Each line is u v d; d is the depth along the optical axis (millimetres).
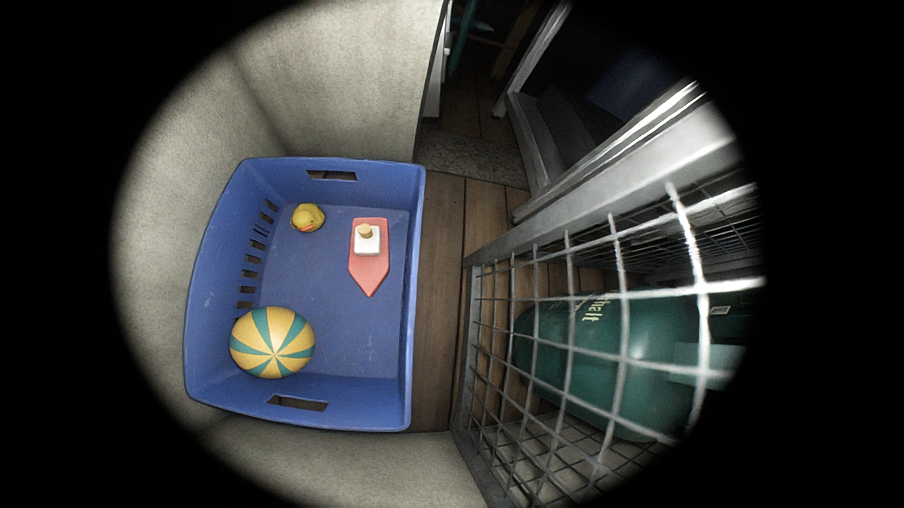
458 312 413
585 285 496
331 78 219
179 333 166
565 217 155
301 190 340
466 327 361
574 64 1754
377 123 333
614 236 116
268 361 194
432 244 436
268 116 276
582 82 1342
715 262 324
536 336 186
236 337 190
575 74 1440
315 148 397
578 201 140
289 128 321
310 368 305
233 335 192
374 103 283
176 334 160
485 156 552
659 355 125
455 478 180
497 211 499
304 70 194
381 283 371
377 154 431
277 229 365
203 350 169
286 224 373
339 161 266
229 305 236
